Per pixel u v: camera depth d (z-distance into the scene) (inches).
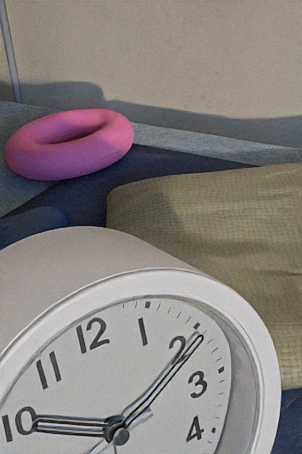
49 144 22.07
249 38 27.02
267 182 19.39
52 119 23.71
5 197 22.06
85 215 20.46
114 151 22.08
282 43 26.43
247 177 19.62
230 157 22.27
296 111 27.12
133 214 18.91
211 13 27.44
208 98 28.84
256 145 22.65
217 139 23.26
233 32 27.26
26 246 11.06
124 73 30.46
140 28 29.27
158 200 19.07
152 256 10.74
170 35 28.68
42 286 10.17
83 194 21.37
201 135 23.61
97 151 21.84
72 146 21.80
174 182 19.60
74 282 10.05
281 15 26.07
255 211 18.59
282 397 14.37
